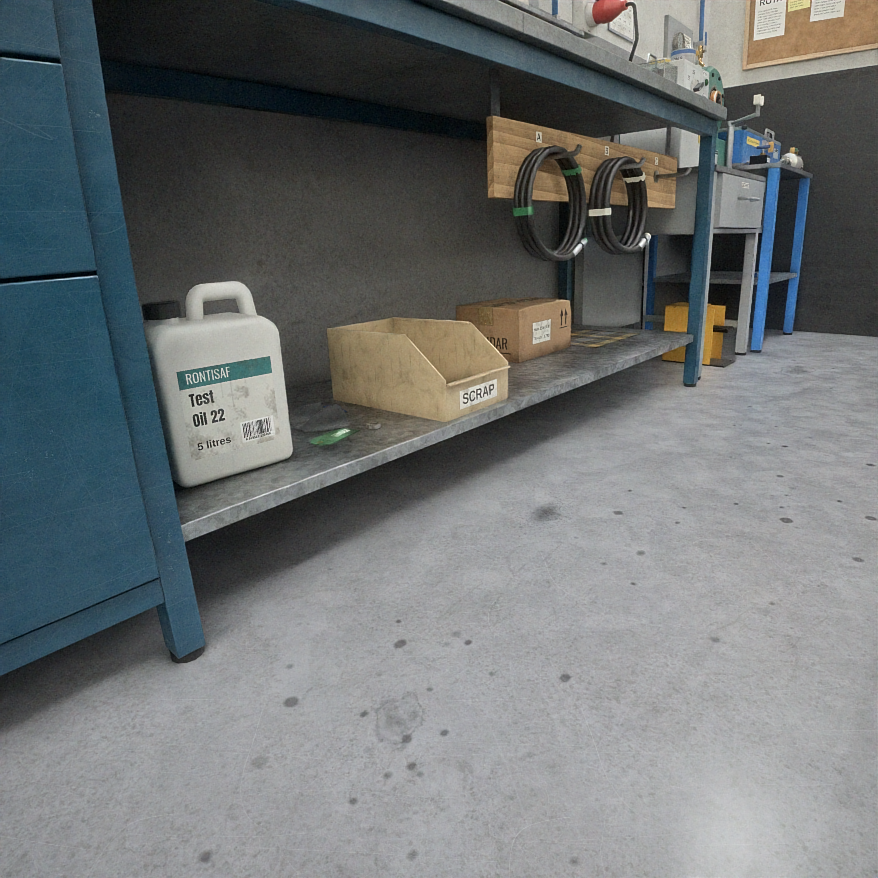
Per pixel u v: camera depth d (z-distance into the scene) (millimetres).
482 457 1460
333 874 487
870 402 1776
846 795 528
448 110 1575
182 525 740
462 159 1799
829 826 500
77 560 624
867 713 621
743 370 2264
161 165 1156
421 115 1577
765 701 651
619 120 1780
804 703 644
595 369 1515
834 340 2828
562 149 1273
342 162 1477
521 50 1039
